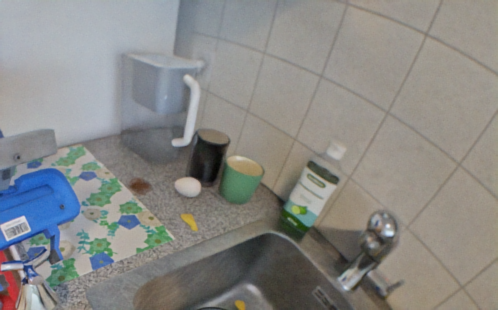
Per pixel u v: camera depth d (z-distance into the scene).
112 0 0.438
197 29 0.536
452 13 0.121
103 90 0.628
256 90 0.512
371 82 0.297
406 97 0.259
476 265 0.260
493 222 0.213
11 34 0.426
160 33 0.543
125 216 0.545
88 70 0.567
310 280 0.523
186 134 0.543
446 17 0.132
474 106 0.171
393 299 0.434
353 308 0.448
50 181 0.346
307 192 0.458
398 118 0.290
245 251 0.563
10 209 0.323
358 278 0.432
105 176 0.622
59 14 0.428
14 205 0.327
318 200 0.450
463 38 0.131
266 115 0.528
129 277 0.467
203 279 0.564
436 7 0.135
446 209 0.281
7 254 1.694
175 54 0.654
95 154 0.686
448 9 0.122
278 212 0.581
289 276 0.572
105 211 0.552
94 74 0.582
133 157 0.680
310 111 0.432
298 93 0.431
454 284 0.306
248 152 0.630
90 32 0.488
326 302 0.501
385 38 0.231
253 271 0.648
